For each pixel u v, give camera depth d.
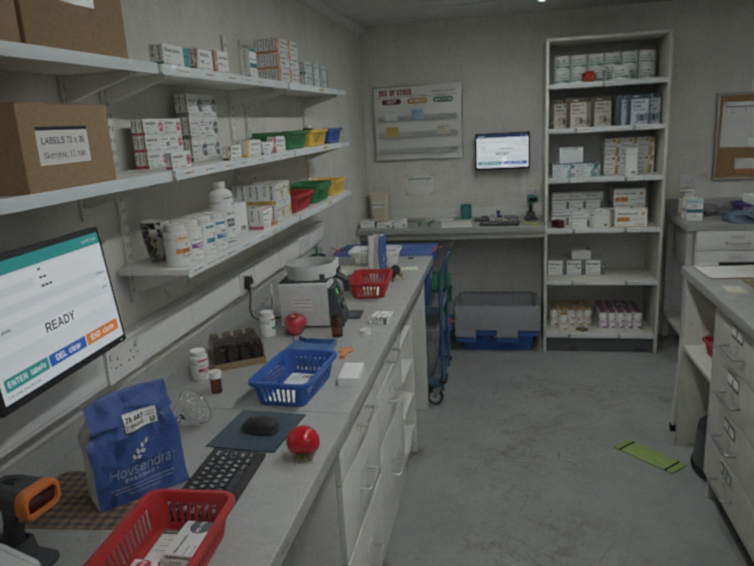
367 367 1.965
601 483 2.901
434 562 2.448
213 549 1.127
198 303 2.123
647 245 4.550
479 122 4.627
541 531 2.593
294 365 1.944
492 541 2.549
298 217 2.589
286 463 1.431
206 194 2.281
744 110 4.260
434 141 4.703
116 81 1.502
